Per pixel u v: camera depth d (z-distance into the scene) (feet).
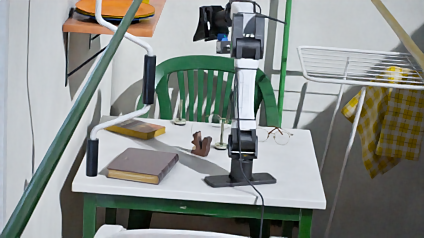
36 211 8.485
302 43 13.639
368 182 14.141
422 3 13.446
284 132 11.575
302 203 9.550
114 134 11.082
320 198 9.606
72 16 9.532
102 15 9.321
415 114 12.482
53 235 9.523
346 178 14.134
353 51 13.251
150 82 7.079
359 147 14.008
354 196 14.202
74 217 10.952
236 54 9.755
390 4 13.462
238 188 9.724
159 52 13.723
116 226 9.377
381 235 14.350
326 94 13.819
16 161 7.460
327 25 13.563
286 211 9.680
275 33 13.612
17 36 7.155
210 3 13.526
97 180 9.672
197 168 10.197
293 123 13.941
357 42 13.614
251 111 9.786
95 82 1.115
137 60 13.761
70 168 10.384
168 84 13.840
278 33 13.611
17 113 7.371
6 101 6.946
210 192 9.570
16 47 7.151
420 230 14.315
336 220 14.305
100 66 1.178
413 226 14.301
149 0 10.344
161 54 13.730
